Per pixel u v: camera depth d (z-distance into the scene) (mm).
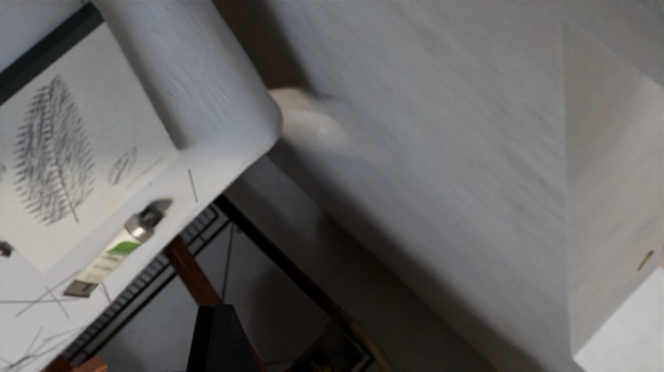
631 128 699
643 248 1055
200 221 2045
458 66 649
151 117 810
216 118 898
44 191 774
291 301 2123
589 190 728
